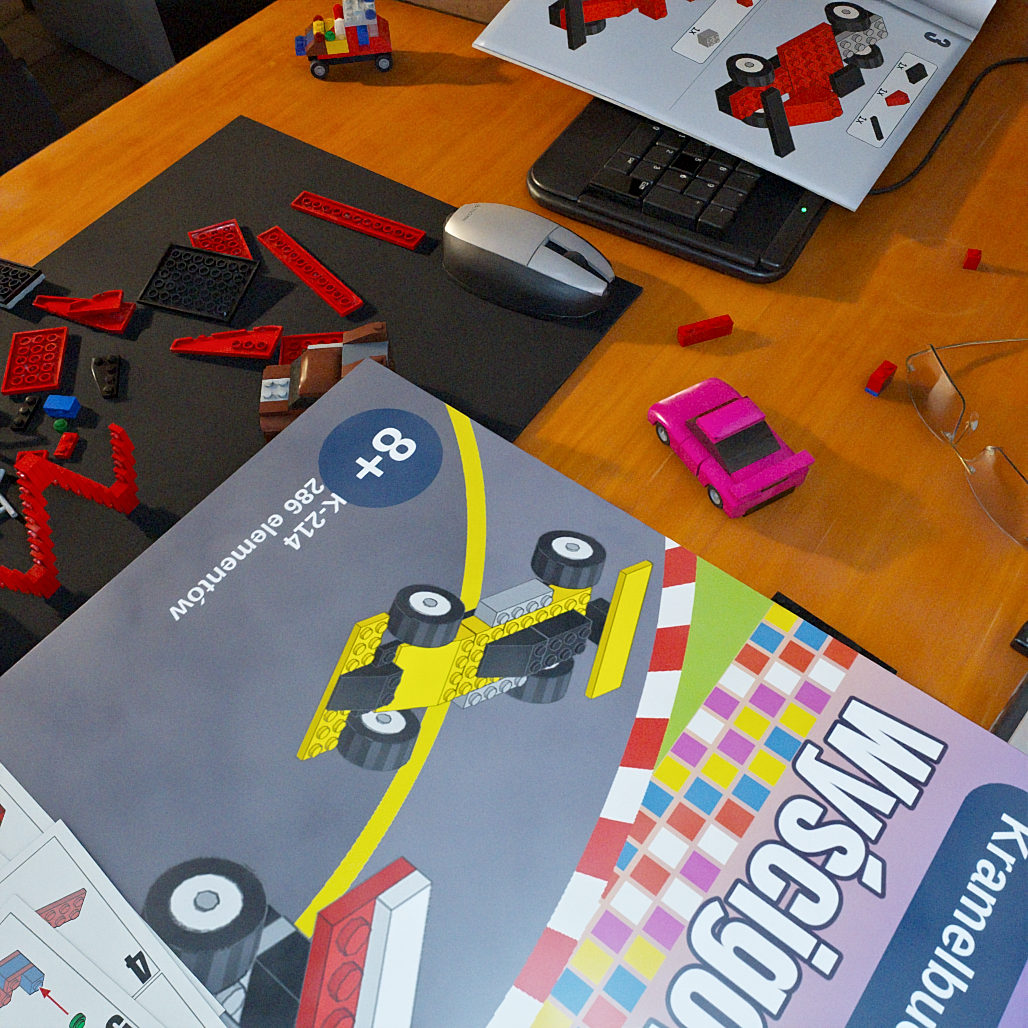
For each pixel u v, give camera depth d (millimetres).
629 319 576
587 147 646
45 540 458
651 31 668
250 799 347
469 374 551
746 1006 306
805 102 644
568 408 539
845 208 627
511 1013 307
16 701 370
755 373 549
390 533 410
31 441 533
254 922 324
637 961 314
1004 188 633
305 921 323
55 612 471
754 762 350
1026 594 464
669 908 323
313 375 503
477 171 661
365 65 739
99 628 387
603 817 340
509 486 422
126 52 1979
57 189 665
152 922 324
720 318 561
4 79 1752
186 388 552
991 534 483
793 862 330
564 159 639
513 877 330
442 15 776
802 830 336
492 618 386
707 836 336
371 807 344
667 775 348
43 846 338
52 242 633
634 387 546
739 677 369
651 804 343
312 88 724
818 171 611
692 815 340
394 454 433
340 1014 308
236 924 323
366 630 384
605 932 319
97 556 489
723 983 310
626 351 562
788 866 330
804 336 564
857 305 577
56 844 338
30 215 650
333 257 611
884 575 472
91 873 332
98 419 541
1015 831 335
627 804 343
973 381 540
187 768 354
